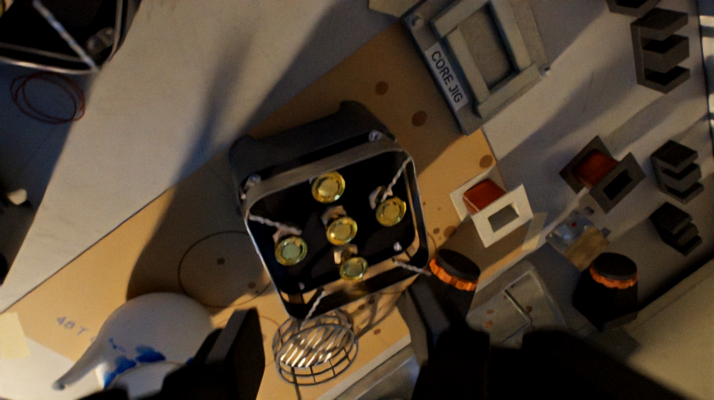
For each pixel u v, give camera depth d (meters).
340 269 0.333
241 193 0.284
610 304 0.533
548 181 0.469
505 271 0.518
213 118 0.329
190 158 0.338
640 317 0.619
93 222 0.338
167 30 0.292
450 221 0.451
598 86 0.428
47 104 0.291
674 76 0.413
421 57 0.354
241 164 0.308
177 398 0.097
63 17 0.226
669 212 0.540
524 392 0.101
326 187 0.295
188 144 0.332
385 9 0.328
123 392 0.103
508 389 0.102
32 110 0.290
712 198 0.578
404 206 0.323
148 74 0.301
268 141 0.323
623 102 0.449
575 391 0.089
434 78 0.362
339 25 0.325
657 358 0.578
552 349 0.099
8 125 0.290
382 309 0.482
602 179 0.430
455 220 0.453
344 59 0.338
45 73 0.281
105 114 0.304
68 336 0.377
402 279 0.344
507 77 0.377
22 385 0.387
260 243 0.325
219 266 0.391
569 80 0.414
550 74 0.383
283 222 0.278
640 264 0.599
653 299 0.655
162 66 0.301
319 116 0.353
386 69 0.351
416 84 0.366
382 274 0.353
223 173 0.351
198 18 0.294
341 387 0.526
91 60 0.202
